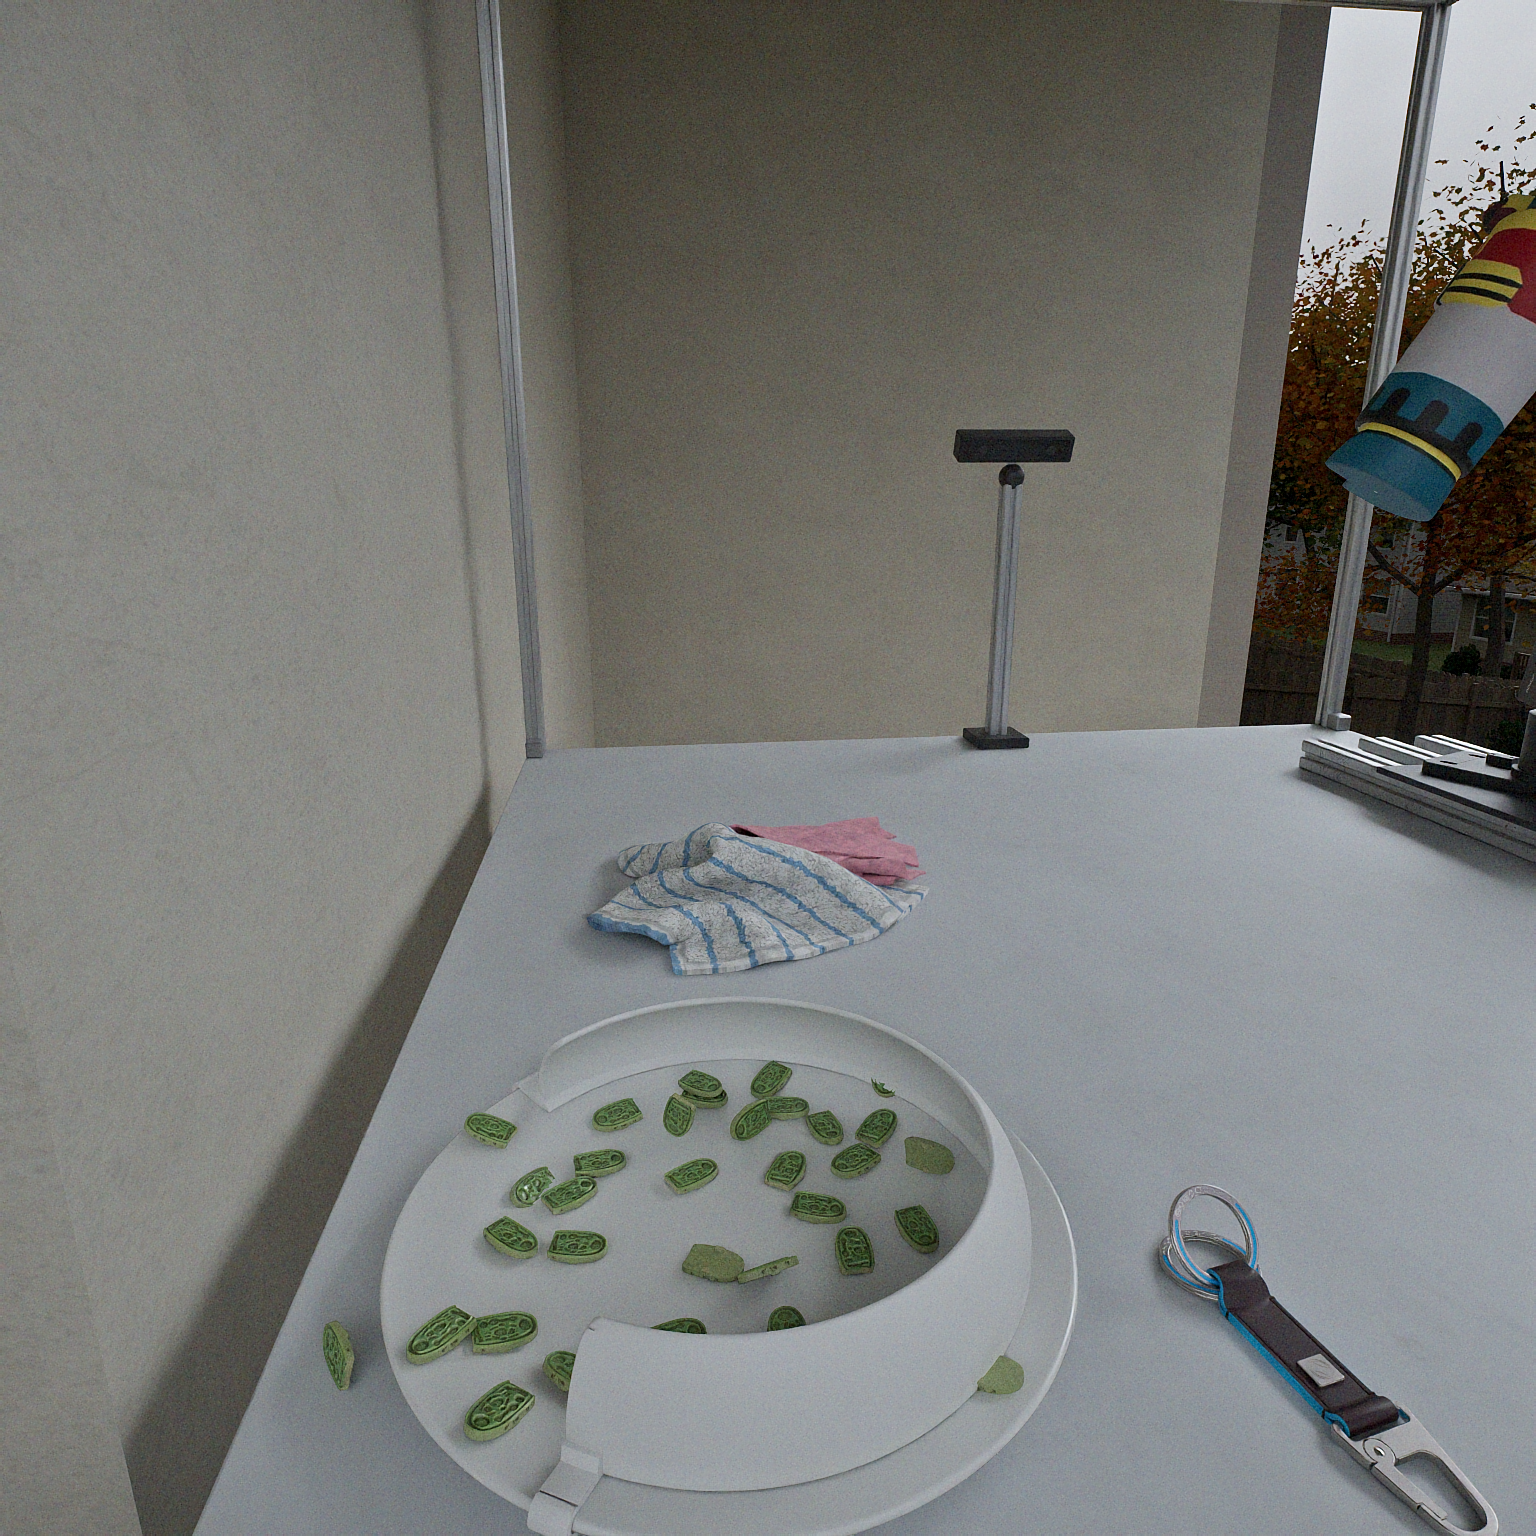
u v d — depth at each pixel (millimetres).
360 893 623
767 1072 464
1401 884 722
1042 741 1146
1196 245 2670
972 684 2932
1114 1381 318
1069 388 2734
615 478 2668
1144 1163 422
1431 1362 325
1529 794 810
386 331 727
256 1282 451
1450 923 657
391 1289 334
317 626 560
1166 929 649
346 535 617
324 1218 541
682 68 2430
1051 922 660
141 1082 359
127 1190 347
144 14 386
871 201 2555
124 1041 349
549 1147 419
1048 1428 302
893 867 705
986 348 2682
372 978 642
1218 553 2907
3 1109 302
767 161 2504
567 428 2263
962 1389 292
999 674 1109
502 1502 281
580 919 667
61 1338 326
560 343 2153
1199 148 2606
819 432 2694
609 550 2717
